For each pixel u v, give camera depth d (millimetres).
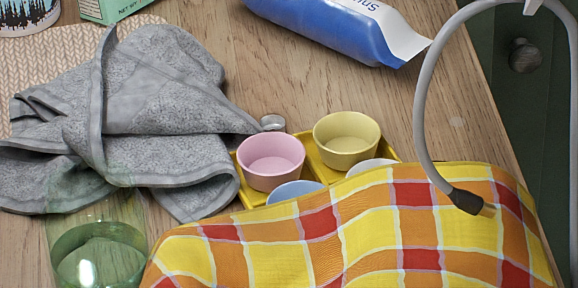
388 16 1297
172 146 1215
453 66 1323
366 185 1079
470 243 1027
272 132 1221
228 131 1225
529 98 1626
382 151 1234
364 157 1207
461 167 1085
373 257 1016
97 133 1176
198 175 1192
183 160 1207
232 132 1226
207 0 1410
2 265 1154
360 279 997
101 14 1367
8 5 1351
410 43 1309
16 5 1352
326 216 1079
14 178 1219
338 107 1285
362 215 1057
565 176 1711
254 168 1218
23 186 1212
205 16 1391
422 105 973
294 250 1061
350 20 1300
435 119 1269
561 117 1658
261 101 1294
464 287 991
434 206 1056
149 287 1000
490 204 1036
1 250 1166
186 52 1280
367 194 1069
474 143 1244
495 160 1227
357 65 1328
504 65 1595
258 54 1344
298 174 1201
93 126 1179
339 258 1047
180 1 1410
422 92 967
